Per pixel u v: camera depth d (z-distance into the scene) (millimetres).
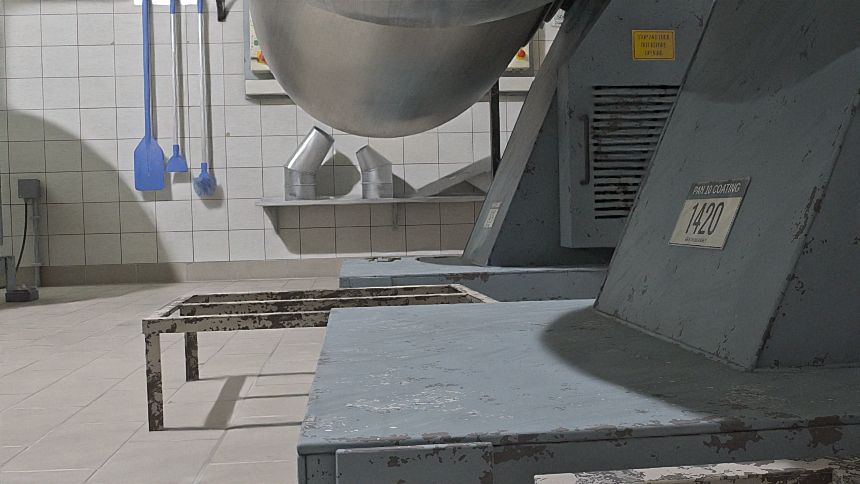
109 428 1412
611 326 1015
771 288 729
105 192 4610
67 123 4577
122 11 4583
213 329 1394
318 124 4705
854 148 712
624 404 607
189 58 4626
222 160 4663
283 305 1646
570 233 2072
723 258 844
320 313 1419
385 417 588
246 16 4617
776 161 813
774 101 869
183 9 4613
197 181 4563
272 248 4706
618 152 2185
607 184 2119
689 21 2070
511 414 587
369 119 2174
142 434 1368
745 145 898
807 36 851
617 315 1079
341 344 928
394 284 1990
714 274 850
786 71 869
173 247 4655
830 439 558
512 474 538
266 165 4687
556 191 2173
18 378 1884
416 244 4781
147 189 4549
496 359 809
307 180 4471
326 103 2147
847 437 559
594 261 2189
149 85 4542
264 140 4681
